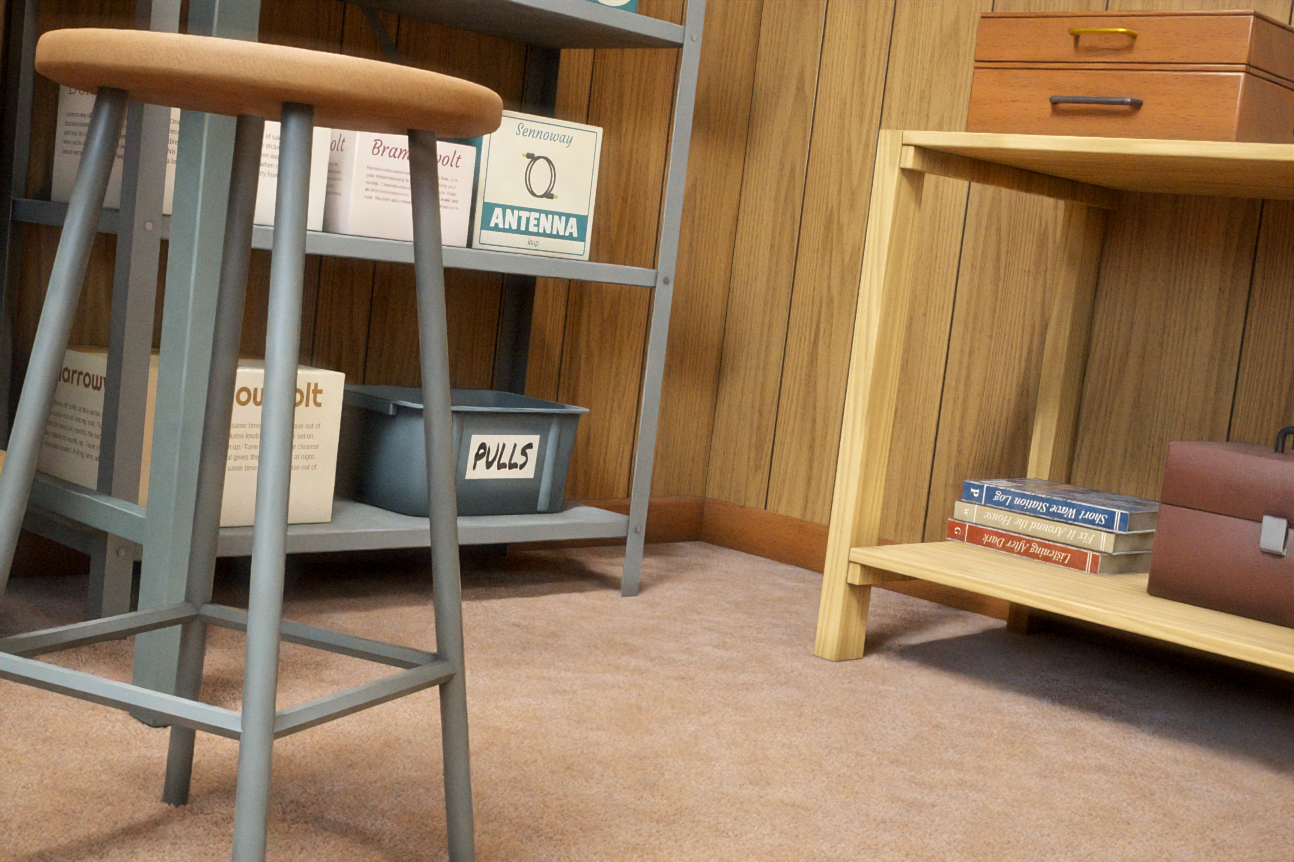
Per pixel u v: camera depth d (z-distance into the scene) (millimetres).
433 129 1270
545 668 2149
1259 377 2542
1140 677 2501
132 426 2019
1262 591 2129
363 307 2664
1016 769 1932
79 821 1443
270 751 1139
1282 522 2102
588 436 3051
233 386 1418
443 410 1329
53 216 2122
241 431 2184
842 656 2381
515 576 2723
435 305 1315
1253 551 2137
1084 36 2222
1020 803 1805
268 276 2534
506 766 1727
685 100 2588
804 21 3134
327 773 1640
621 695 2063
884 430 2371
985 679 2374
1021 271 2820
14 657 1226
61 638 1313
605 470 3094
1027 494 2454
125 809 1482
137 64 1109
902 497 2981
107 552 2021
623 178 3015
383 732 1798
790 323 3153
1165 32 2148
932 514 2938
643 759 1809
